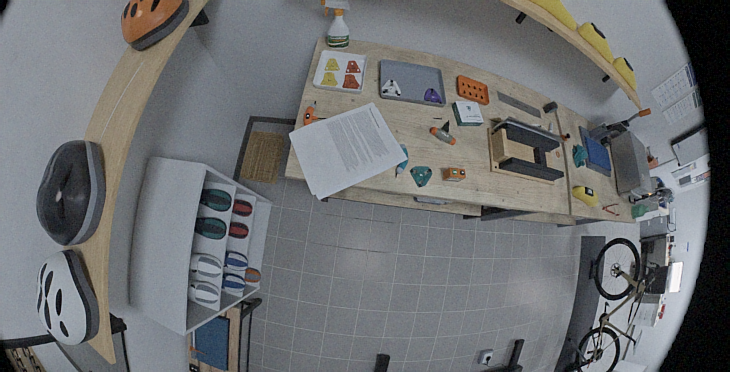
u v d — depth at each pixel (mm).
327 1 591
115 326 350
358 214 1553
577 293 1307
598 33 274
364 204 1569
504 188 676
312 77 772
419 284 1434
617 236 1417
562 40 472
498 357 1239
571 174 690
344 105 743
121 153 369
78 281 248
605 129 598
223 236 893
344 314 1390
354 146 704
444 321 1359
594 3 237
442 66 794
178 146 899
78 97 331
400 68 782
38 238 214
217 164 1293
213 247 904
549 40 509
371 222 1540
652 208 757
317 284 1441
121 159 371
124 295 554
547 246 1461
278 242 1507
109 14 327
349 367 1286
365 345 1331
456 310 1376
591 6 257
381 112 737
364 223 1539
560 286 1355
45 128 233
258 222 1492
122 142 375
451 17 616
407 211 1556
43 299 142
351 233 1523
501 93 768
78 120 352
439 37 726
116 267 537
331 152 702
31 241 186
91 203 302
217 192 914
